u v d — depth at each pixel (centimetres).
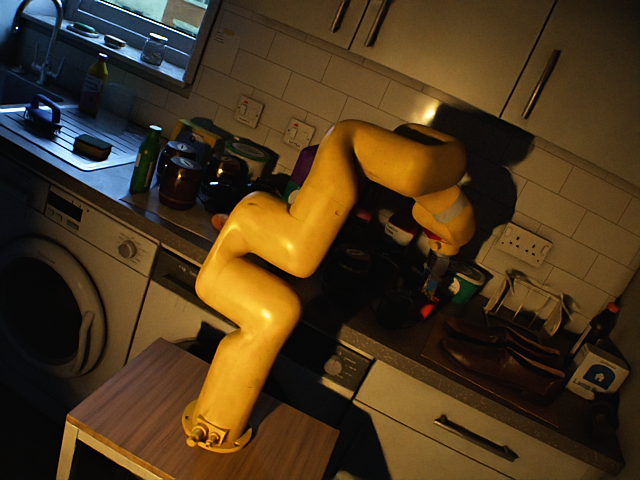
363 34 125.4
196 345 131.5
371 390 120.3
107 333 144.6
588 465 109.6
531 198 154.1
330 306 118.7
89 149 142.2
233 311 77.9
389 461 123.8
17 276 152.8
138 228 123.0
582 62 112.7
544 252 153.8
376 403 120.8
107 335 144.8
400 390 118.2
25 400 165.5
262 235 77.5
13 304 154.6
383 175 79.5
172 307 134.4
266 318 76.1
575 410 118.0
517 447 113.4
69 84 190.8
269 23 163.5
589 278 154.5
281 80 167.1
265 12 130.8
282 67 166.0
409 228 151.9
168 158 138.4
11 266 145.1
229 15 166.5
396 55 124.5
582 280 155.3
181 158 133.1
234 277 78.2
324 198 76.3
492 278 163.3
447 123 155.9
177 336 136.3
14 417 157.2
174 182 128.1
